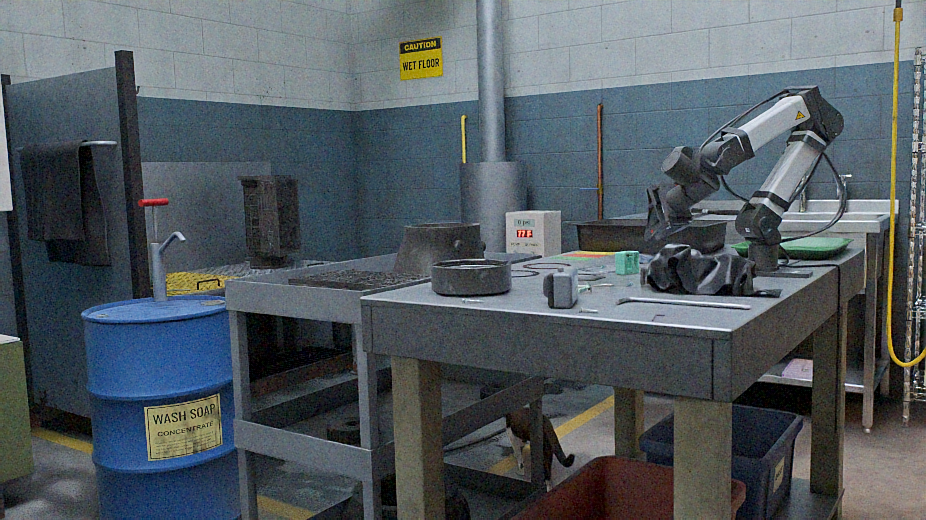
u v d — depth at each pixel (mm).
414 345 1545
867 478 2869
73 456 3346
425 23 5160
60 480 3079
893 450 3139
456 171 5146
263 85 4899
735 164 1686
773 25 3951
